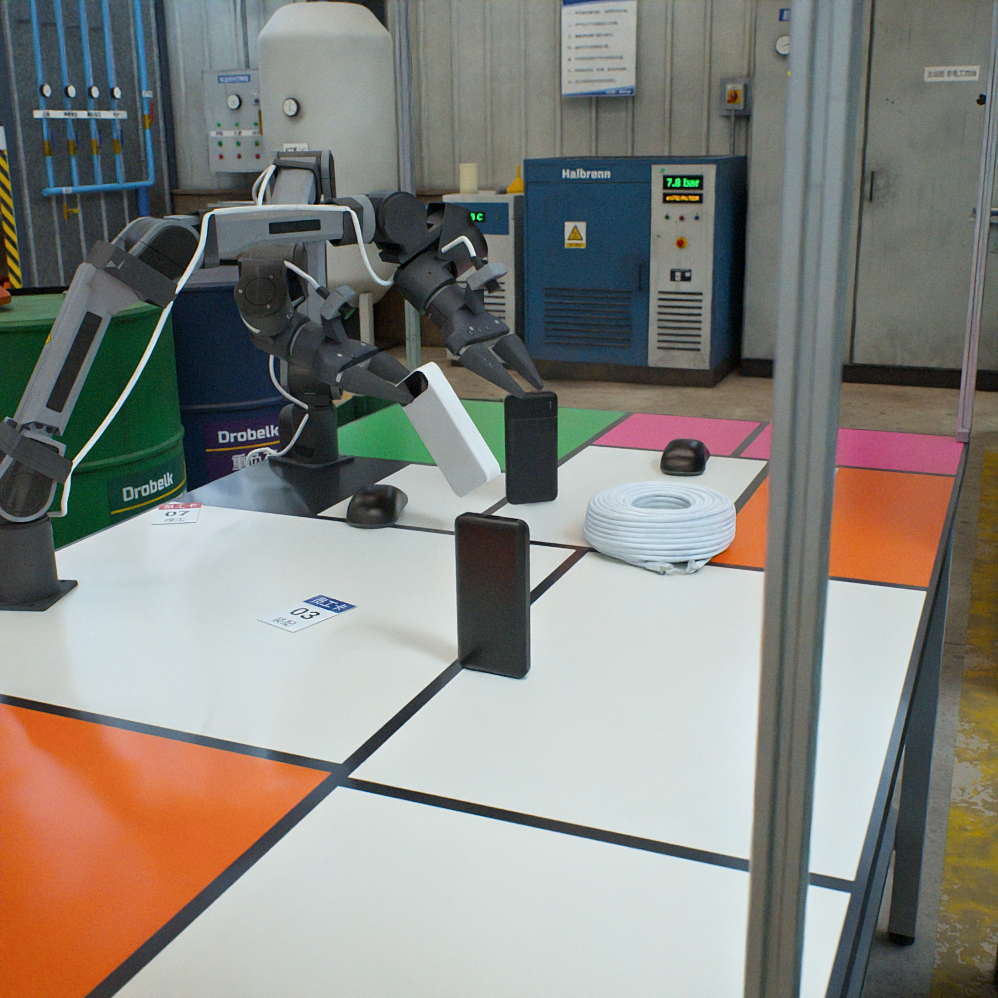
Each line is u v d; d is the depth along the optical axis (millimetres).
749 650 1134
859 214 6893
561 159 6667
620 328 6795
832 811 864
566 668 1102
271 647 1156
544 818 861
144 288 1244
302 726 1001
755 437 1917
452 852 822
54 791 905
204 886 788
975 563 3953
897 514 1525
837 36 383
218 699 1051
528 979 697
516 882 788
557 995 684
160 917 757
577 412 2104
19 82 7145
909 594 1264
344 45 6996
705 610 1230
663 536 1332
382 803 884
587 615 1222
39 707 1040
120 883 792
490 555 1057
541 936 734
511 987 691
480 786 905
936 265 6435
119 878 798
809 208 404
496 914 756
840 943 723
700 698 1040
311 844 834
